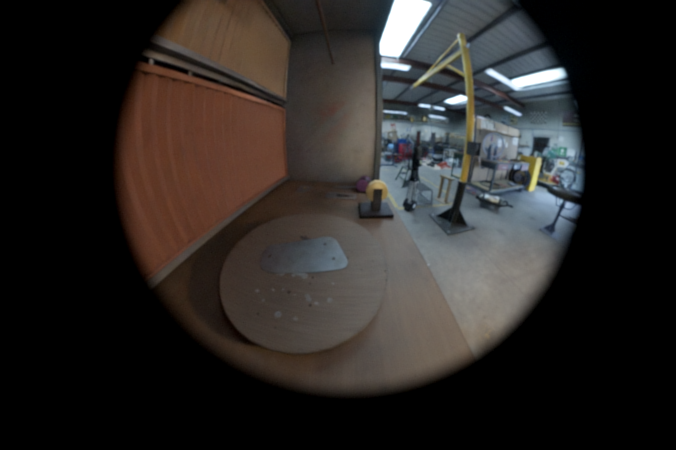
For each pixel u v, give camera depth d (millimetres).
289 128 862
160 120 128
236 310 97
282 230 327
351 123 852
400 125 9712
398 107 9403
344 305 146
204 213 268
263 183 627
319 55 743
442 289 634
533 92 2069
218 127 329
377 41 695
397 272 253
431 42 2281
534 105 2555
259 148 587
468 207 1762
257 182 580
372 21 593
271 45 523
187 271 138
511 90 2813
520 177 1963
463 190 1314
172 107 155
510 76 2140
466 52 943
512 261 570
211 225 282
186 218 196
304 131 866
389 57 3203
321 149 892
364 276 204
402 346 89
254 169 562
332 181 941
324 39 711
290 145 888
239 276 160
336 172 926
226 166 373
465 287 576
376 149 869
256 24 341
